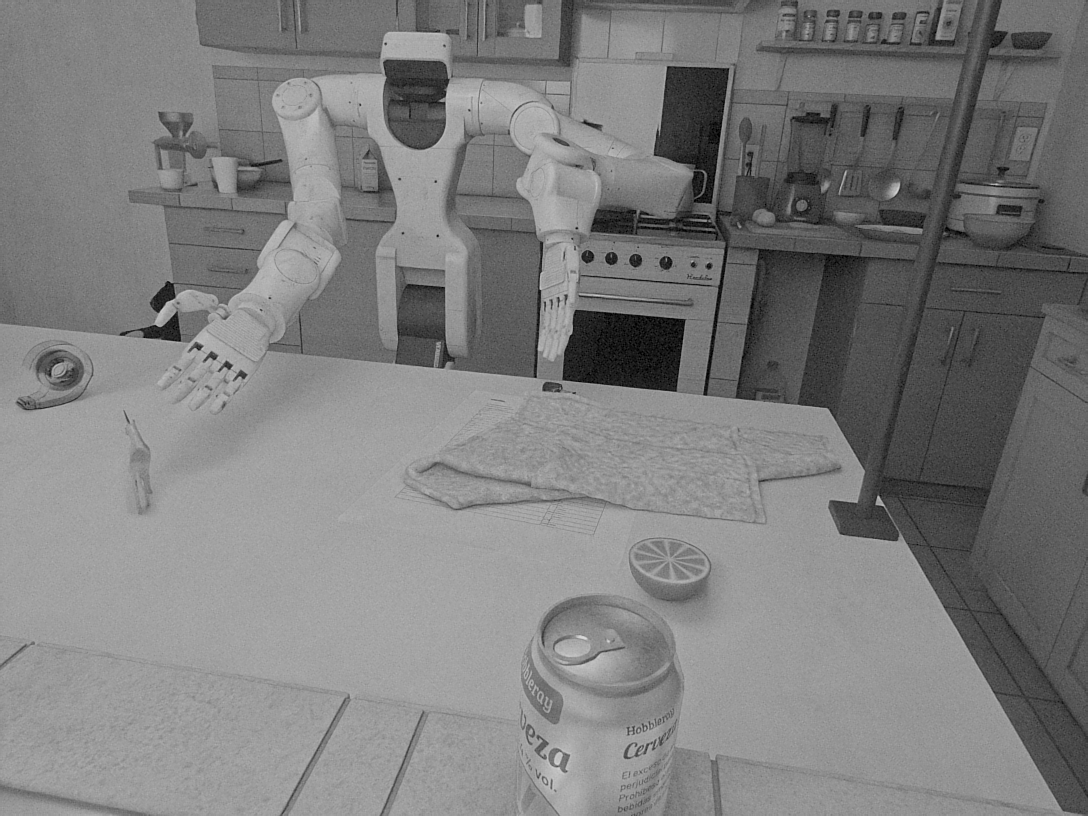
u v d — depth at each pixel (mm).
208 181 3002
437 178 1416
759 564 716
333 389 1107
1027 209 2425
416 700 528
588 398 1125
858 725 527
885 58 2600
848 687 563
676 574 631
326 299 2653
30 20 3053
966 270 2267
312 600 630
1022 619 1772
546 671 275
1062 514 1669
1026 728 1604
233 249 2643
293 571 668
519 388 1151
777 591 676
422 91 1355
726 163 2799
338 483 829
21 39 3088
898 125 2621
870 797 358
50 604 608
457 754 370
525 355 2604
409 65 1311
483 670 560
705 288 2399
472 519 769
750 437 992
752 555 731
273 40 2612
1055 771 1497
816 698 550
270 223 2585
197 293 877
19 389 1045
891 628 633
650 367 3044
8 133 3249
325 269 1036
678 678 281
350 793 346
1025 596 1784
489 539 734
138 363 1173
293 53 2820
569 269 1020
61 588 628
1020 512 1845
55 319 3553
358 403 1059
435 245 1482
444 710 400
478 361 2642
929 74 2595
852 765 493
